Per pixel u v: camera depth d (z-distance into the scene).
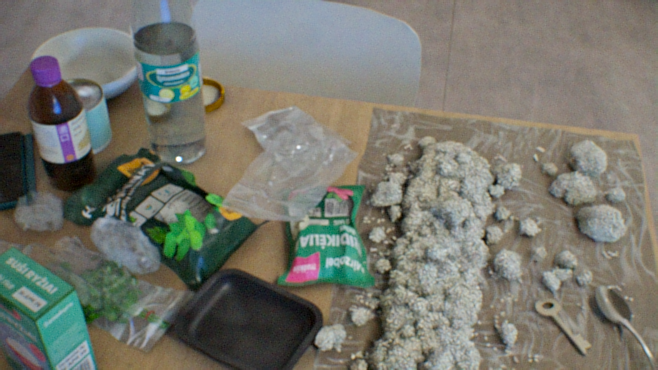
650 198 2.323
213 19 1.541
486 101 2.641
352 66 1.534
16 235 1.129
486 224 1.164
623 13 3.060
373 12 1.471
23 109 1.334
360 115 1.342
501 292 1.073
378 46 1.497
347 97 1.568
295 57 1.557
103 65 1.410
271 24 1.536
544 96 2.668
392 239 1.139
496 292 1.073
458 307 1.012
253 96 1.373
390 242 1.129
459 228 1.114
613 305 1.058
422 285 1.041
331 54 1.536
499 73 2.757
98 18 2.954
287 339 1.006
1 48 2.801
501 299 1.060
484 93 2.672
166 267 1.092
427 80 2.719
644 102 2.656
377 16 1.473
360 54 1.517
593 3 3.108
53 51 1.387
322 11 1.502
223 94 1.351
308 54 1.548
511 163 1.219
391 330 1.001
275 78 1.588
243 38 1.556
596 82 2.731
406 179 1.219
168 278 1.078
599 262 1.116
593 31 2.963
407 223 1.128
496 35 2.929
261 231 1.145
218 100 1.339
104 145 1.265
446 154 1.228
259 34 1.549
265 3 1.519
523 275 1.095
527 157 1.273
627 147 1.296
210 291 1.041
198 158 1.255
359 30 1.498
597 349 1.010
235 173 1.232
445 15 3.021
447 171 1.176
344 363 0.987
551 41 2.909
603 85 2.720
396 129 1.317
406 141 1.295
